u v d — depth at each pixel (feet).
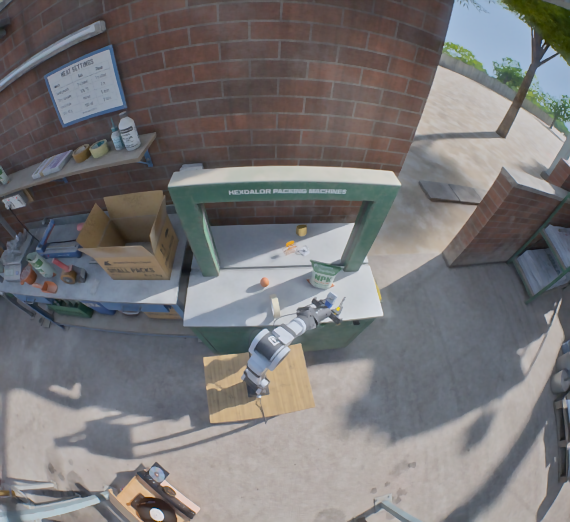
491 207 5.298
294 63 2.613
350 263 3.921
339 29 2.199
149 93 2.681
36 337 5.027
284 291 3.883
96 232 3.214
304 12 2.016
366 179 2.604
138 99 2.713
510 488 2.535
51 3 0.936
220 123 3.281
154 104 2.840
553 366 4.756
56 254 3.682
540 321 6.002
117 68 2.210
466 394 4.855
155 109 2.909
